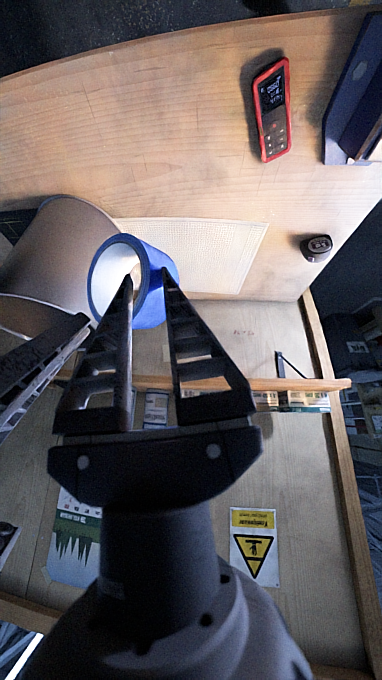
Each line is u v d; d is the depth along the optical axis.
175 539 0.051
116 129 0.274
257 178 0.332
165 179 0.350
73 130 0.275
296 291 0.651
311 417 0.553
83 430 0.082
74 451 0.075
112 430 0.082
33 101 0.239
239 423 0.082
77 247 0.350
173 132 0.276
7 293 0.259
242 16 0.487
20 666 2.021
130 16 0.498
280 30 0.175
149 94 0.234
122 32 0.529
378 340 2.103
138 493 0.064
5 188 0.362
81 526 0.492
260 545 0.434
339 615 0.357
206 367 0.098
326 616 0.359
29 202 0.395
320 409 0.437
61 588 0.433
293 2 0.454
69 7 0.483
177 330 0.120
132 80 0.221
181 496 0.061
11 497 0.541
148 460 0.070
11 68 0.600
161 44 0.191
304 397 0.453
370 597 0.351
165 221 0.441
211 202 0.389
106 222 0.423
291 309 0.717
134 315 0.157
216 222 0.433
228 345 0.685
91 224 0.386
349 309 2.063
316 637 0.346
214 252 0.525
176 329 0.119
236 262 0.553
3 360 0.090
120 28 0.522
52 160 0.316
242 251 0.510
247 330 0.701
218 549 0.443
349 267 1.478
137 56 0.201
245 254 0.519
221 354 0.098
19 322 0.433
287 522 0.450
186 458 0.069
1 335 0.831
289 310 0.716
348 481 0.454
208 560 0.052
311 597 0.377
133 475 0.067
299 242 0.459
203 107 0.245
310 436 0.531
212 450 0.068
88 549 0.467
